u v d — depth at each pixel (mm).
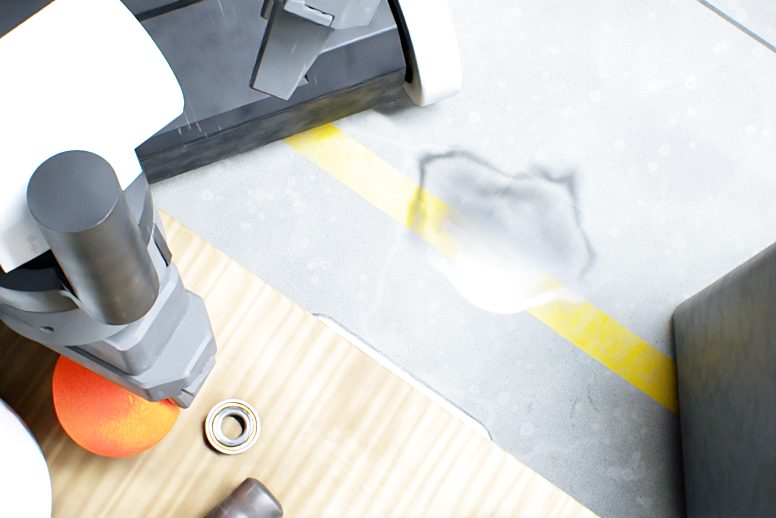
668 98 1844
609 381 1775
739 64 1856
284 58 739
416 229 1796
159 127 624
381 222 1797
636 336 1787
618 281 1798
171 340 765
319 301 1775
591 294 1794
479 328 1779
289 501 883
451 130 1822
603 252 1804
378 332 1772
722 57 1857
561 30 1853
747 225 1819
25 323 684
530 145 1824
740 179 1829
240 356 897
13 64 590
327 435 891
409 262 1790
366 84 1652
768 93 1851
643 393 1775
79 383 819
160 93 607
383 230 1795
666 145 1832
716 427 1603
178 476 882
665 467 1760
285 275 1779
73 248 575
